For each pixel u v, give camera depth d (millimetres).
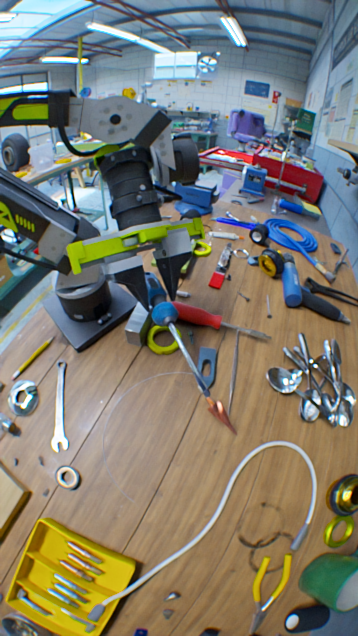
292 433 265
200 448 256
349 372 330
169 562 143
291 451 247
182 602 98
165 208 706
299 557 132
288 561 127
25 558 103
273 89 2550
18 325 1411
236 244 576
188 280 468
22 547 122
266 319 408
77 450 240
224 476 230
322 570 89
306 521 167
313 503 184
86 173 3841
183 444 259
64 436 250
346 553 111
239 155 1593
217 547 161
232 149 3855
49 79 2774
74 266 215
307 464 231
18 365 311
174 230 269
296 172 1056
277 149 2343
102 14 1021
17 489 172
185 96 3281
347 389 288
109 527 174
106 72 3130
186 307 381
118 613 74
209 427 276
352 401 275
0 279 1338
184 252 280
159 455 247
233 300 436
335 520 156
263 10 784
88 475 219
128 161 215
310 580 85
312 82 1664
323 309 403
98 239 226
